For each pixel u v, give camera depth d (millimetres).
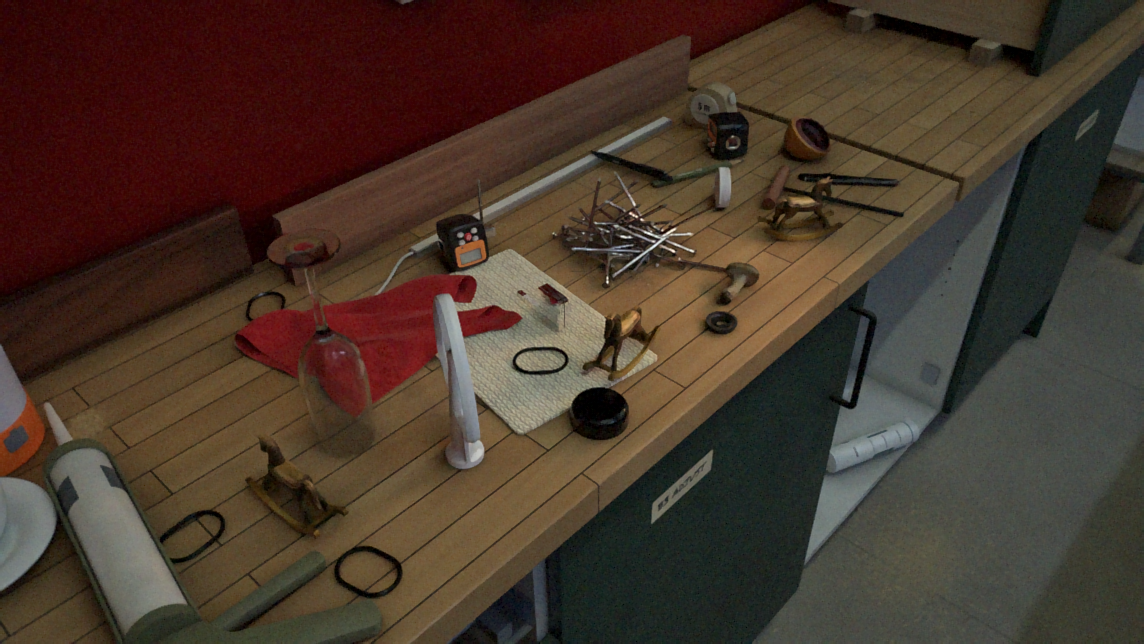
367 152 1157
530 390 902
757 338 970
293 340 964
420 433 861
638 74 1370
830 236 1129
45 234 902
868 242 1117
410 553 750
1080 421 2141
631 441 850
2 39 804
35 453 846
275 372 934
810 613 1735
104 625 699
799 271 1069
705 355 948
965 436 2106
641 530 984
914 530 1890
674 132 1365
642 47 1487
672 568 1102
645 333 940
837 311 1157
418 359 938
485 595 739
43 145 866
